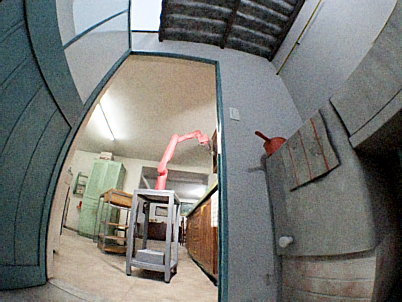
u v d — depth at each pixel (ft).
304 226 1.667
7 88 0.540
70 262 2.369
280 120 3.897
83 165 11.255
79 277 1.805
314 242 1.420
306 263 1.504
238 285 1.794
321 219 1.427
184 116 8.419
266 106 4.044
